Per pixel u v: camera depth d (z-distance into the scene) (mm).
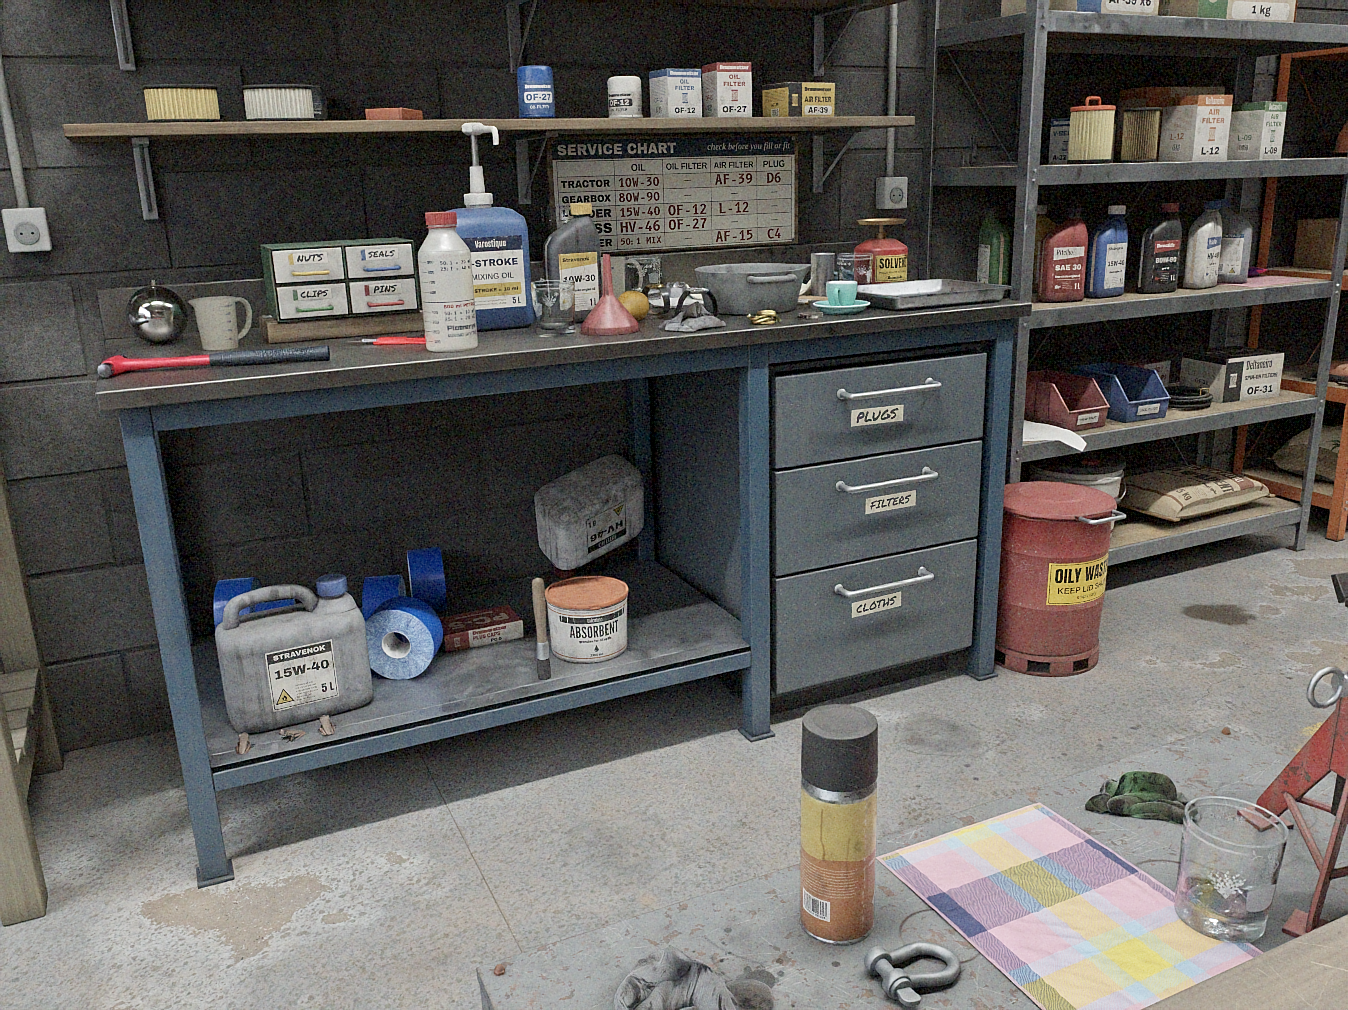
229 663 1940
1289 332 3757
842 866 937
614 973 934
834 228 2892
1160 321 3481
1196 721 2388
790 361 2236
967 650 2773
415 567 2445
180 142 2200
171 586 1779
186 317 2119
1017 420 2772
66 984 1692
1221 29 2745
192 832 2086
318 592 2037
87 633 2354
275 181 2293
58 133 2108
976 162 2901
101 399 1645
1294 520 3356
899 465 2361
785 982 918
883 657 2477
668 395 2646
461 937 1776
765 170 2751
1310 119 3546
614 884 1899
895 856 1080
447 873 1942
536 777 2246
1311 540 3488
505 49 2424
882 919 992
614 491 2594
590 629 2217
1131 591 3120
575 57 2493
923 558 2455
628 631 2394
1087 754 2269
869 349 2245
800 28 2710
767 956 949
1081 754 2270
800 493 2269
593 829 2061
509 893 1883
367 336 2142
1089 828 1117
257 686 1963
